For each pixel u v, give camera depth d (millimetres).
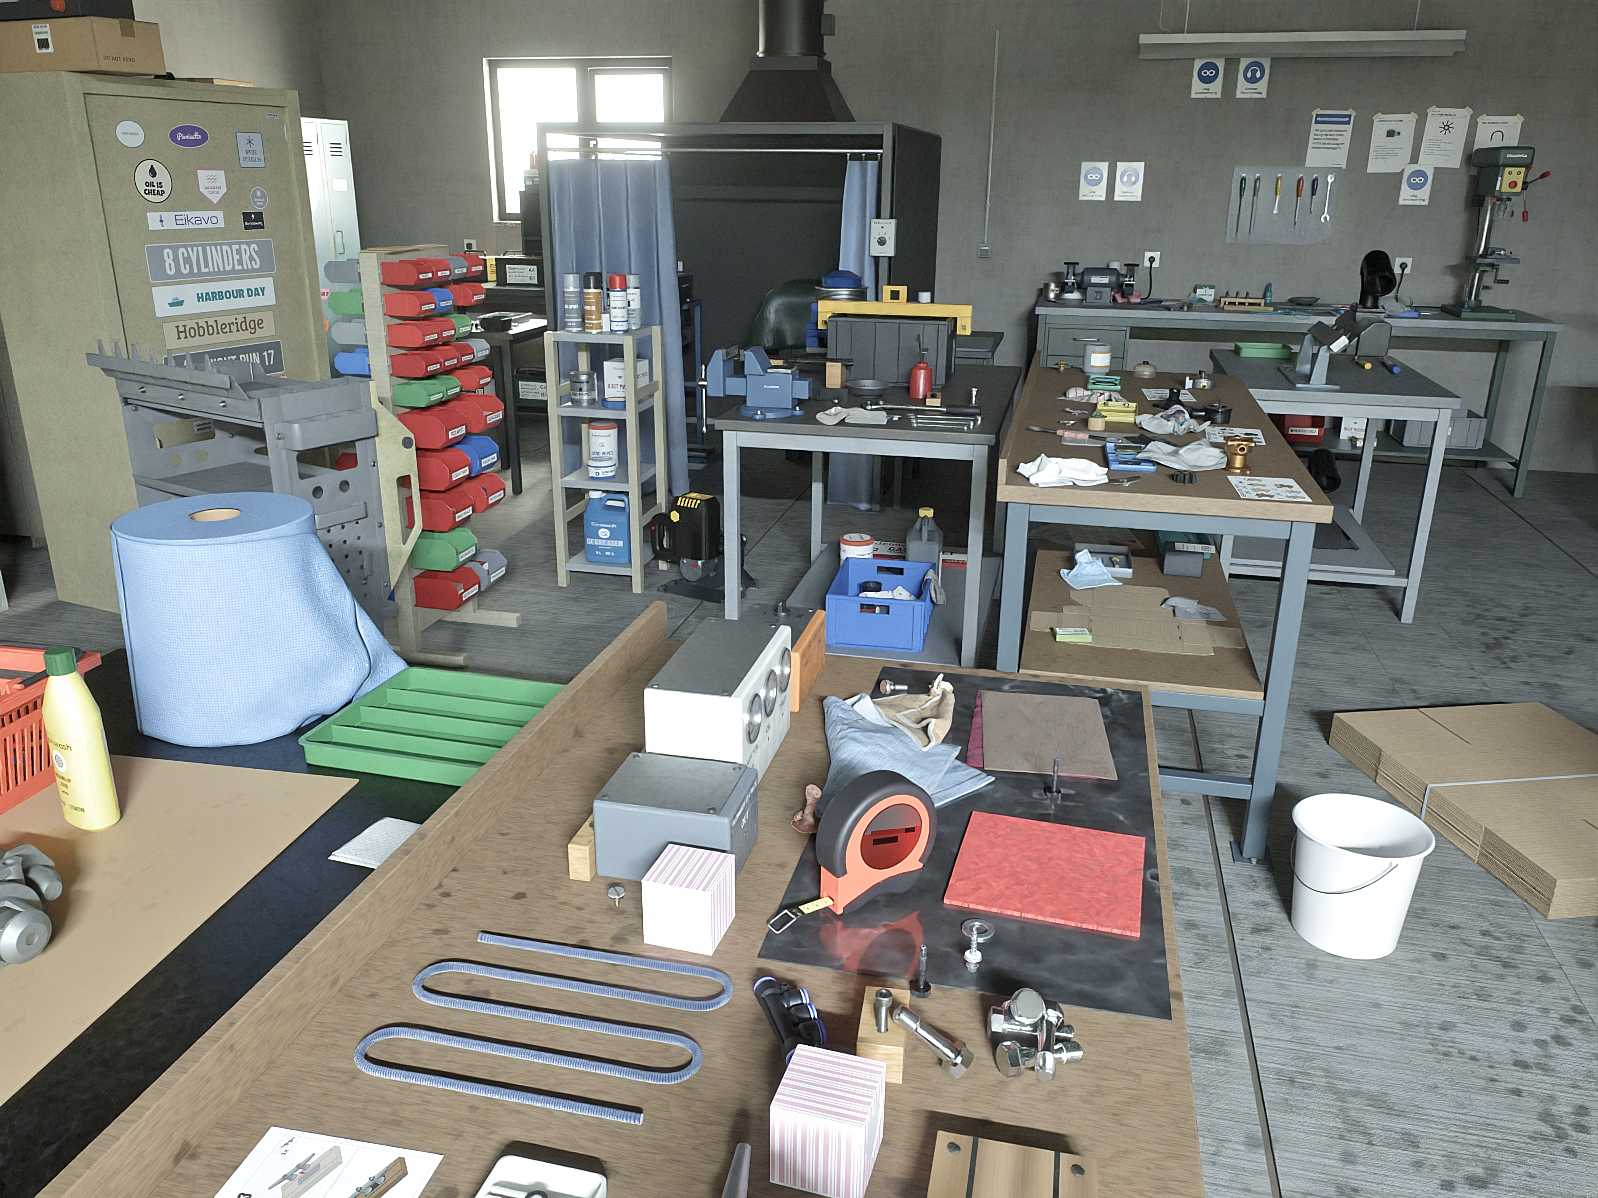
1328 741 3550
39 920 1185
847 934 1108
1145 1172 848
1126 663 2949
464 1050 959
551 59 7546
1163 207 6942
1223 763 3410
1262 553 4685
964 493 6295
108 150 3978
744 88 5906
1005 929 1118
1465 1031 2343
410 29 7608
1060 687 1651
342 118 7896
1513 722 3444
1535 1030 2348
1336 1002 2422
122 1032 1123
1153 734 1518
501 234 7899
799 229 7374
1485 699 3850
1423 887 2820
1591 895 2695
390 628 4352
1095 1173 816
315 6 7700
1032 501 2741
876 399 3780
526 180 7492
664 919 1080
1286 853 2957
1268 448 3146
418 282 3639
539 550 5270
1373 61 6479
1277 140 6702
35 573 4903
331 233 7262
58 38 3774
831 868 1116
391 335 3684
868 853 1129
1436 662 4143
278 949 1244
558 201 5845
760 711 1343
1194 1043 2303
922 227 6538
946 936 1107
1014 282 7261
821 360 3924
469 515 3966
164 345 4268
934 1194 798
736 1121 890
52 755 1438
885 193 5445
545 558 5161
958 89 6992
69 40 3756
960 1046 933
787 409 3503
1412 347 6877
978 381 4133
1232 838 3022
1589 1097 2177
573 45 7410
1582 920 2700
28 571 4926
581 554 4886
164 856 1404
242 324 4550
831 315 4035
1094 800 1352
